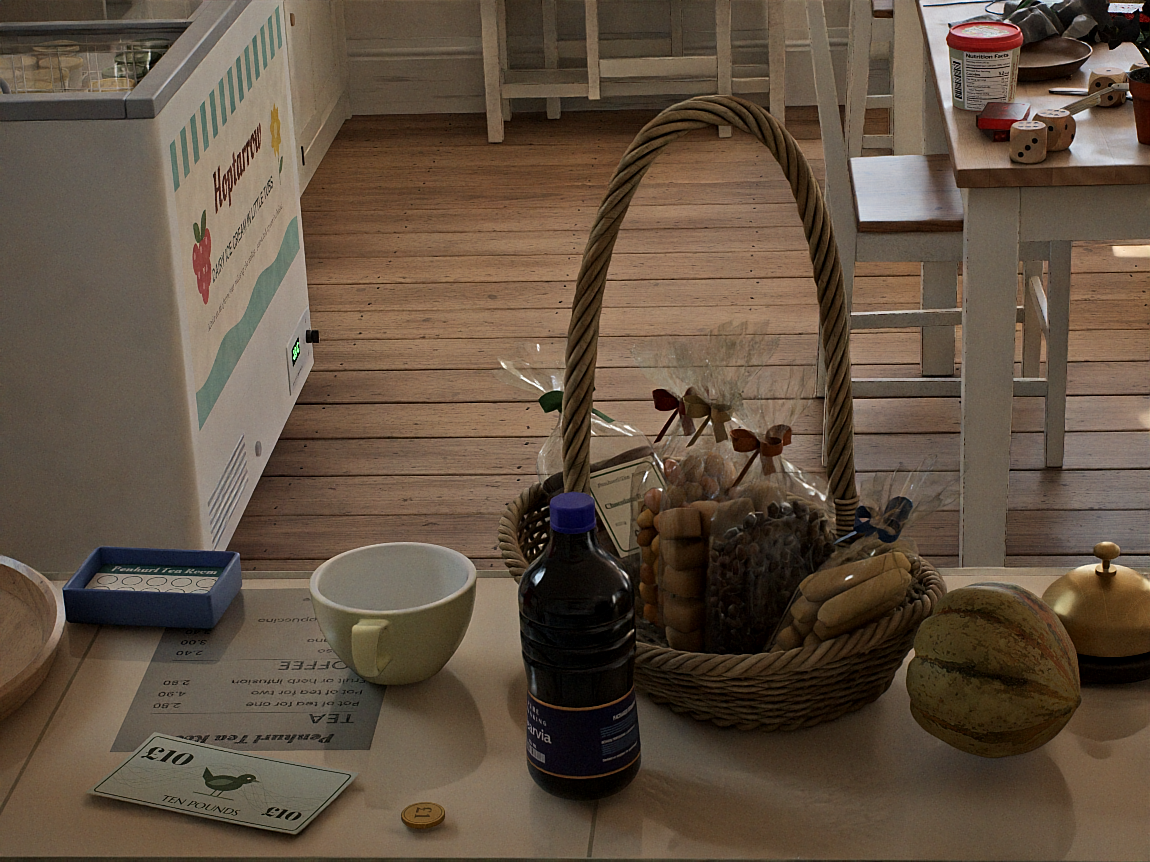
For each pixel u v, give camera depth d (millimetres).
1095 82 3941
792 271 5622
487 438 4828
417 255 5833
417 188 6305
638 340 5270
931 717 1404
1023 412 4830
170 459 4031
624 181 1425
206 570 1659
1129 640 1491
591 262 1431
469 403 4993
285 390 4762
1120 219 3731
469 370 5155
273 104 4678
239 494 4361
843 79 6800
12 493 4074
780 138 1465
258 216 4539
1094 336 5179
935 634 1399
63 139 3847
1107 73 3939
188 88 4033
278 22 4731
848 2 6745
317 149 6501
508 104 6808
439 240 5924
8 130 3849
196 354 4064
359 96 6918
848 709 1478
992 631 1385
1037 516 4402
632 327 5341
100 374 3985
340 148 6662
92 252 3911
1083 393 4905
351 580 1570
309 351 4981
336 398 5045
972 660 1381
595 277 1434
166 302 3936
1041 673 1381
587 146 6578
